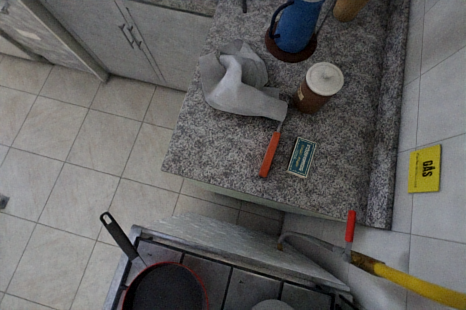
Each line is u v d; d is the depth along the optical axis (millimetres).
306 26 567
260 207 1412
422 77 506
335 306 493
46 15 1089
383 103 602
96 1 946
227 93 558
